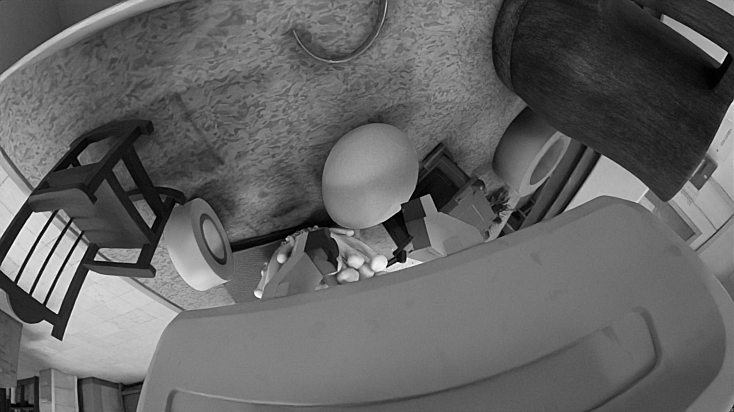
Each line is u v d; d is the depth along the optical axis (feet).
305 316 0.227
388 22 0.407
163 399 0.170
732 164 2.026
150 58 0.257
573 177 1.276
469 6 0.440
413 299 0.204
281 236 0.664
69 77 0.182
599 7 0.246
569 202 1.370
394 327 0.189
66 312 0.179
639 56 0.234
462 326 0.168
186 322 0.268
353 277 0.509
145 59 0.253
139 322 4.151
